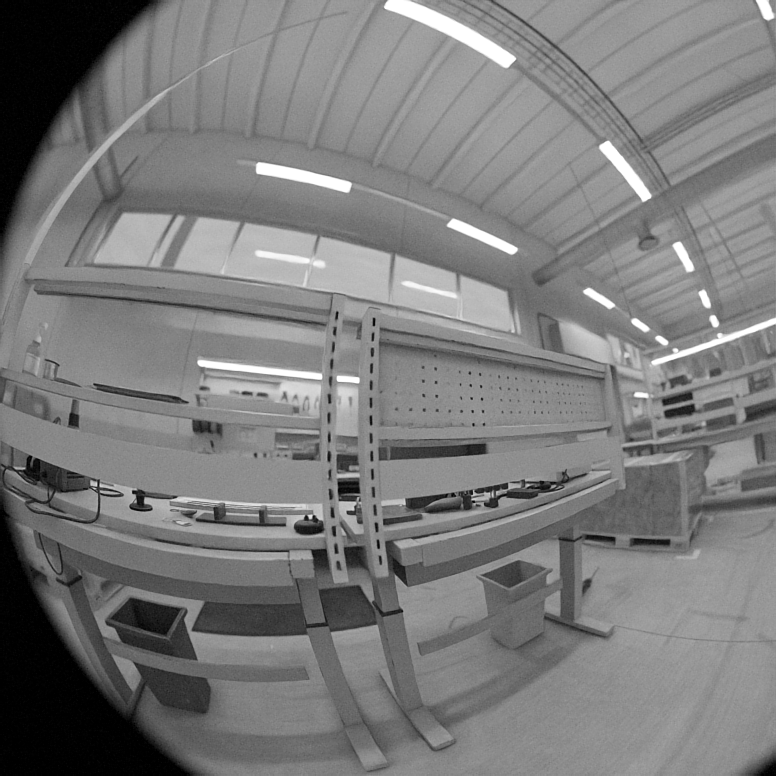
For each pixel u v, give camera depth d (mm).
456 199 4729
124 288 257
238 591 342
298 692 441
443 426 716
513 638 923
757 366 1797
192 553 254
